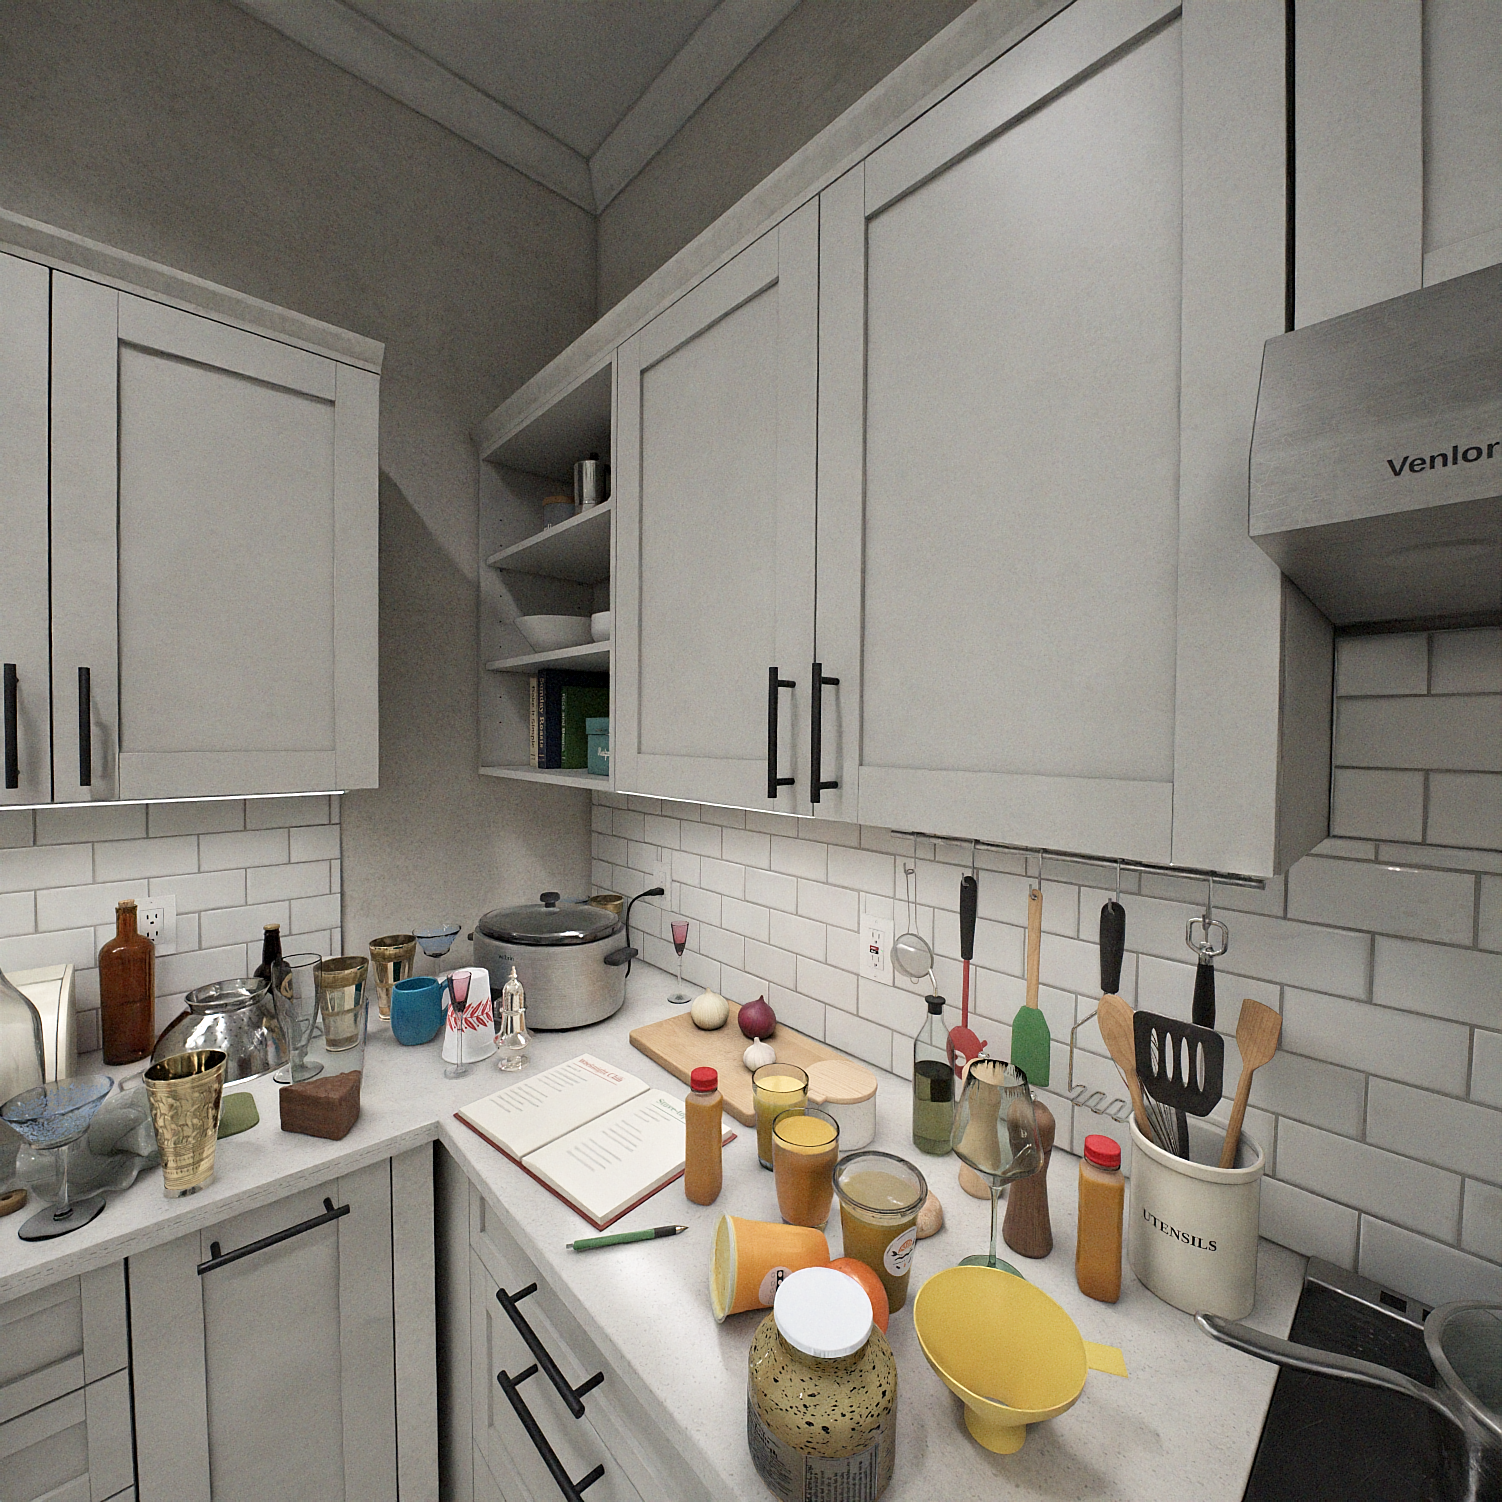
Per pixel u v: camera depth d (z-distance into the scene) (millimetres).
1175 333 559
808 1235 695
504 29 1424
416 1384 1017
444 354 1591
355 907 1491
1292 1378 599
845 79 1214
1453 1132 655
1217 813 535
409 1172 1006
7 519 892
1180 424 551
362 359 1178
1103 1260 684
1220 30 523
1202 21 532
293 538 1126
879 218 778
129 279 963
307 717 1147
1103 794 599
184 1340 823
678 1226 781
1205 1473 520
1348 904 715
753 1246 665
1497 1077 633
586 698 1626
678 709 1073
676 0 1365
